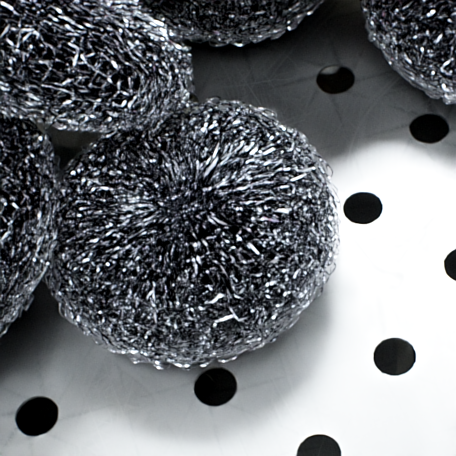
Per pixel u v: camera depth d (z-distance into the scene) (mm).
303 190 385
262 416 363
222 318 342
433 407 360
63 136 423
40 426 493
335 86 566
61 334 384
